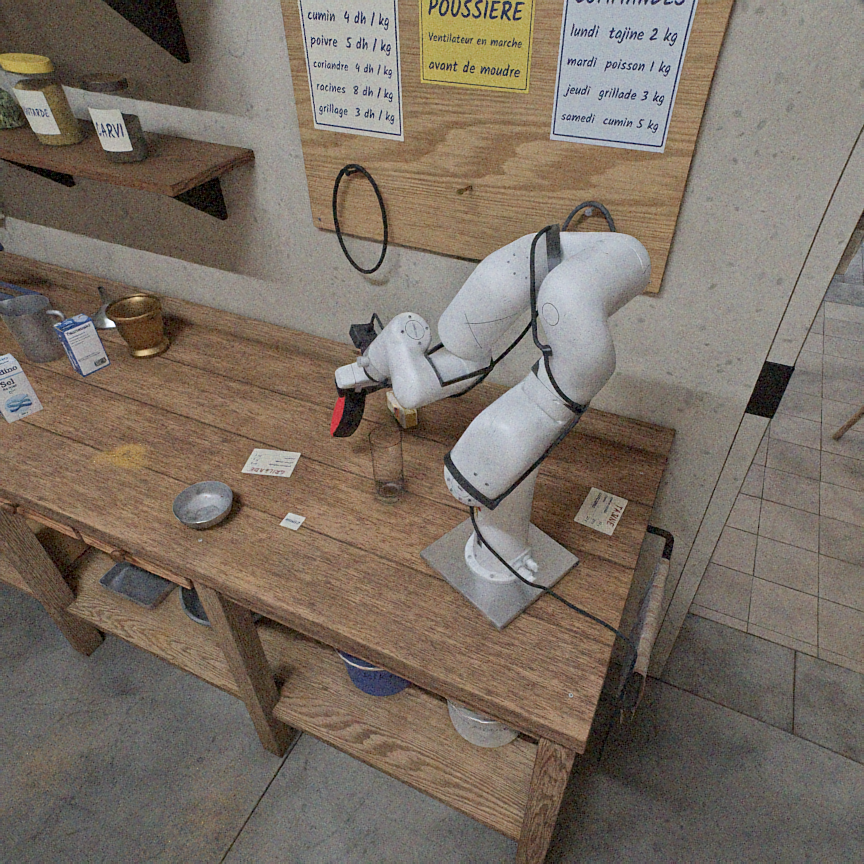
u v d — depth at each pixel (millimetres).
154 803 1636
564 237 809
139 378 1585
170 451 1376
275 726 1624
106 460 1355
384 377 1075
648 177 1051
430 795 1443
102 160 1307
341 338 1599
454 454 876
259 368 1619
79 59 1436
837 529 2323
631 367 1292
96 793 1659
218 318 1727
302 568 1133
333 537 1189
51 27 1420
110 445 1392
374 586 1103
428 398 990
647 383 1299
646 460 1348
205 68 1308
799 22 881
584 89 1014
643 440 1363
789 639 1982
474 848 1552
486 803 1421
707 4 893
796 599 2095
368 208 1318
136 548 1185
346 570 1129
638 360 1276
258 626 1766
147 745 1744
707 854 1548
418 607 1070
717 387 1239
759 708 1817
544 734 936
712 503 1411
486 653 1005
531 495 1000
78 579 1892
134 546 1183
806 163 963
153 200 1595
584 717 927
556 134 1072
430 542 1177
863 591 2120
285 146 1335
